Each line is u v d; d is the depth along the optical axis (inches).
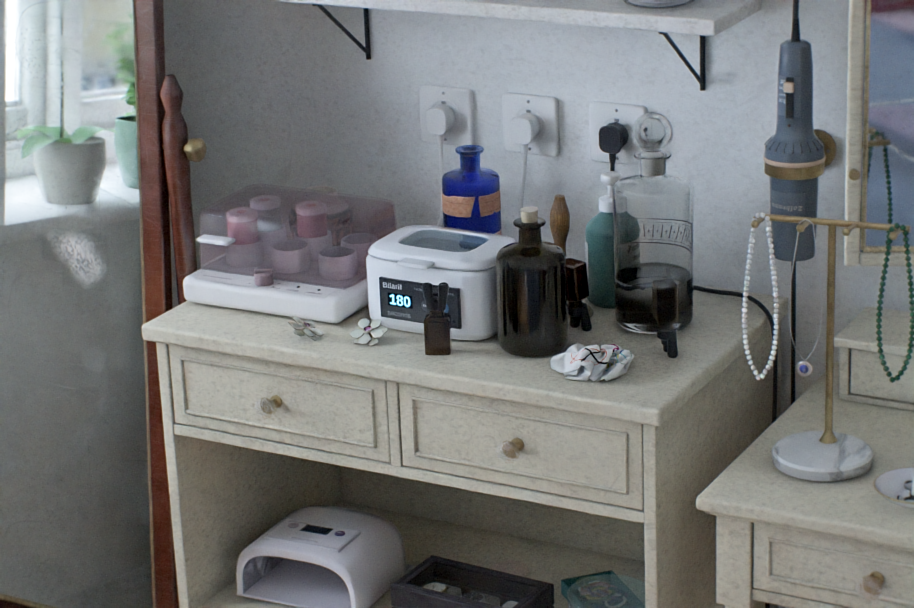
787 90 108.56
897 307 114.20
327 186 125.20
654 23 108.94
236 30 128.39
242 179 131.51
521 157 122.01
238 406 115.12
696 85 115.68
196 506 120.49
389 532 123.11
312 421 113.11
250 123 129.97
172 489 118.97
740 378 112.38
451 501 130.09
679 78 116.02
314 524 122.88
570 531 126.75
